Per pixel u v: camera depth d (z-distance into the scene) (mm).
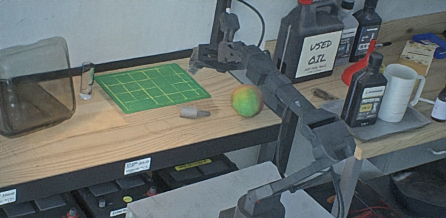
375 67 2735
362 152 2734
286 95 1988
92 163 2291
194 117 2550
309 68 3019
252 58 2049
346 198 2914
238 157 3307
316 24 2950
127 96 2599
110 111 2511
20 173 2208
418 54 3287
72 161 2285
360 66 3062
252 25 2978
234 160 3303
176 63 2827
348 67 3112
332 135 1917
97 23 2615
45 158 2278
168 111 2569
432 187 3804
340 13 3098
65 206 2446
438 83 3200
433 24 3517
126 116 2510
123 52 2728
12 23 2455
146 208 2243
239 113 2576
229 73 2827
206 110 2608
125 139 2410
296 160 3517
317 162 1953
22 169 2223
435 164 3864
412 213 3623
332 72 3109
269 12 2991
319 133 1900
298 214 2324
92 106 2519
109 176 2311
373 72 2744
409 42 3367
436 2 3475
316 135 1899
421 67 3227
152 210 2240
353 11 3229
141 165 2355
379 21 3179
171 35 2801
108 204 2483
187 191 2332
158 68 2774
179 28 2804
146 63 2786
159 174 2686
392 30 3392
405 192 3567
